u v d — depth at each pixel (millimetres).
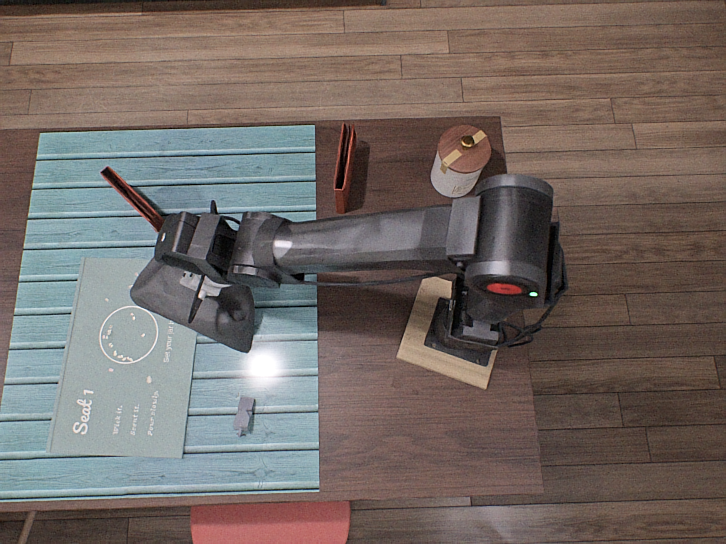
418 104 1973
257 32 2060
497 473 763
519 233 388
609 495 1609
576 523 1589
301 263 514
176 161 894
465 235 407
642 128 1944
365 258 465
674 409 1677
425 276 478
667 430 1660
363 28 2063
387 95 1983
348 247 476
